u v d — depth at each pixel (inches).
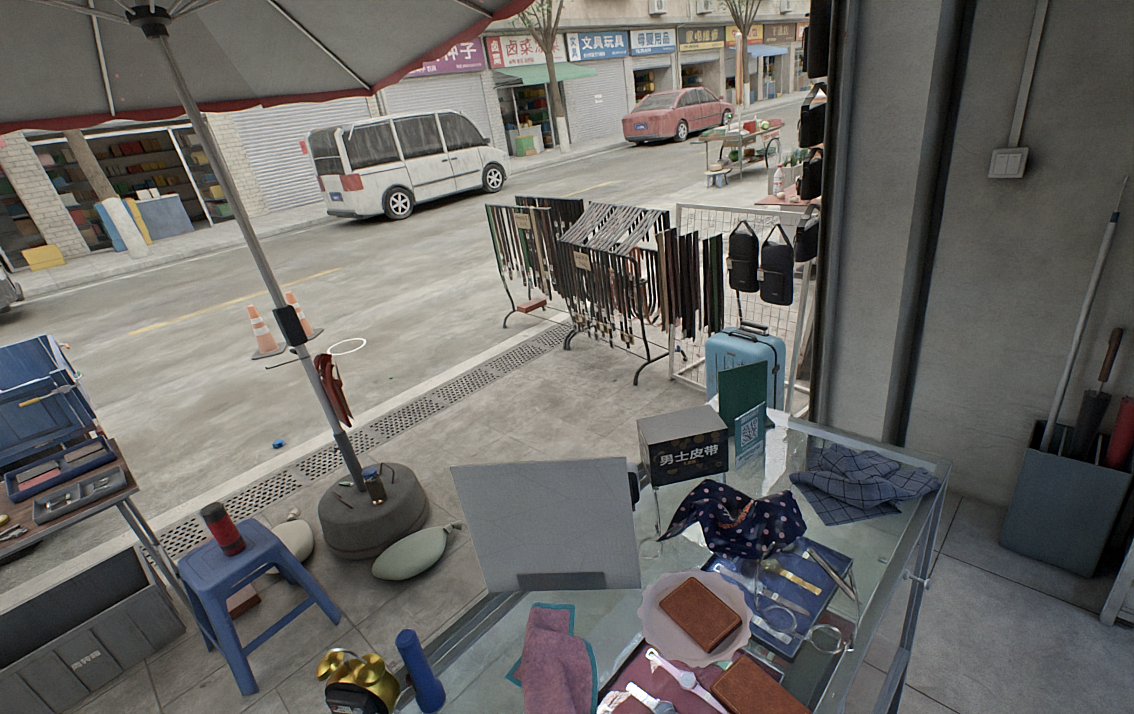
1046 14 59.69
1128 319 65.43
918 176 69.69
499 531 34.16
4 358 125.24
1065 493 69.83
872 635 31.13
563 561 34.89
